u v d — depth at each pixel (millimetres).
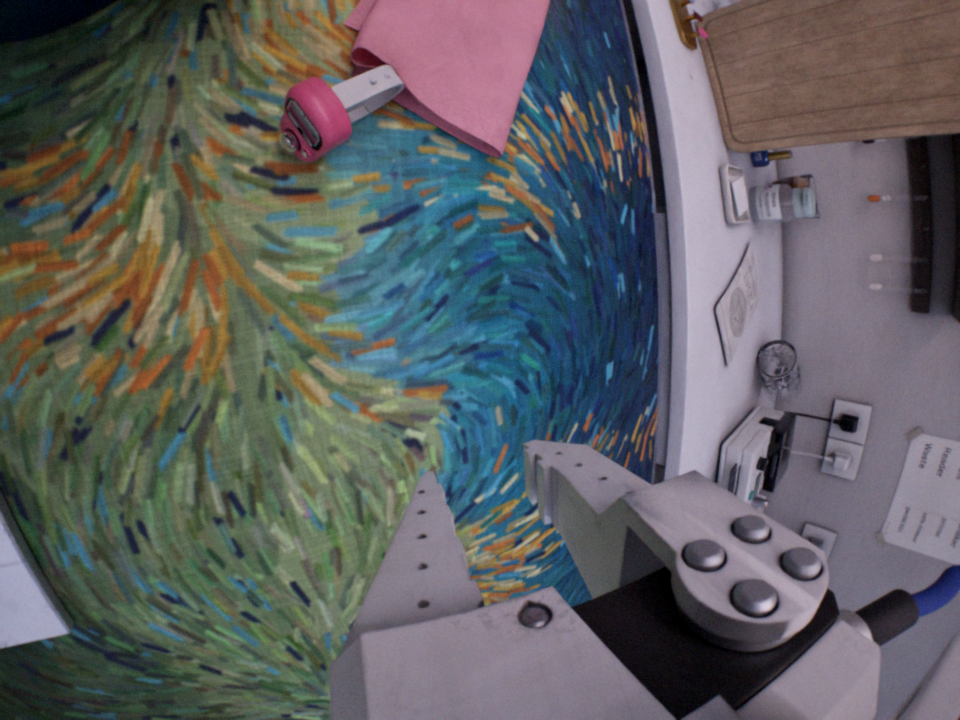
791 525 714
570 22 233
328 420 184
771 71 356
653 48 366
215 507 155
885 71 241
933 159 357
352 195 175
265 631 171
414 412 209
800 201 456
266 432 167
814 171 557
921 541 442
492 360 233
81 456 117
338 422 187
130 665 125
